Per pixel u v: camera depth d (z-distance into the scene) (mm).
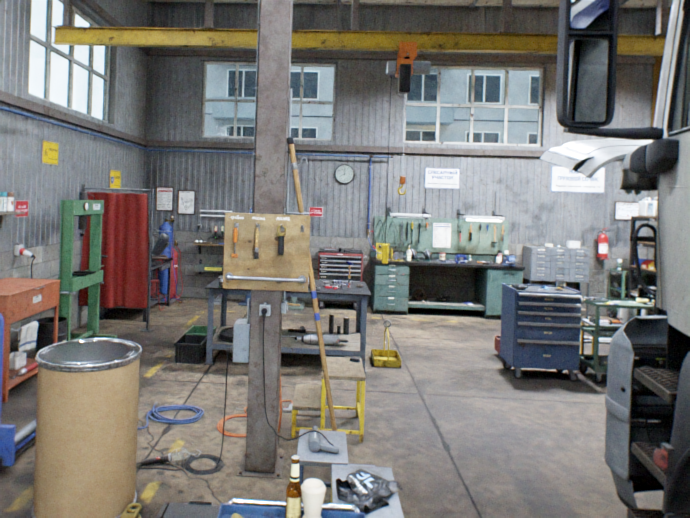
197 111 9618
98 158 7729
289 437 4126
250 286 3517
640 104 9179
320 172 9498
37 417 2993
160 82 9656
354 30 6118
